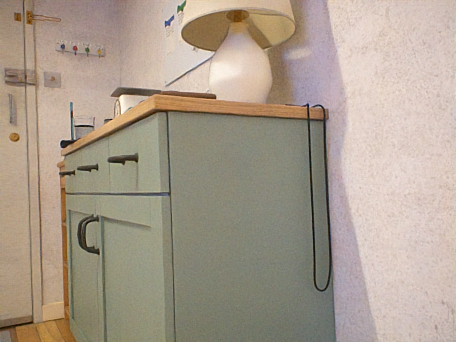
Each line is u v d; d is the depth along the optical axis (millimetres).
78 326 1502
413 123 746
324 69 939
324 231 920
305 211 894
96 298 1199
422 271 737
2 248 2052
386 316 808
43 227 2150
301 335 875
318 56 955
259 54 905
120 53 2371
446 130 692
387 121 794
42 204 2152
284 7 875
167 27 1723
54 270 2170
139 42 2071
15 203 2088
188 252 748
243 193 814
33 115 2131
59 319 2157
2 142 2068
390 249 795
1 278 2045
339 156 904
